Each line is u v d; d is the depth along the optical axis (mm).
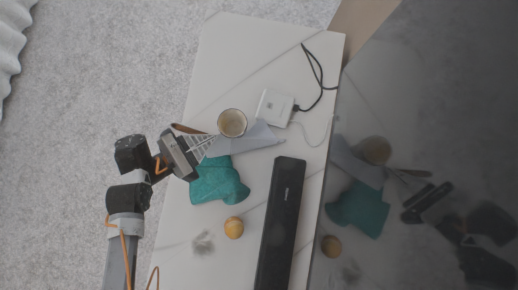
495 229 129
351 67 401
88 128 1519
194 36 1584
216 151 748
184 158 544
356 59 385
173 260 753
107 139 1513
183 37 1583
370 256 241
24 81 1545
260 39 827
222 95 807
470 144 153
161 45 1577
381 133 265
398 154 227
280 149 790
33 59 1560
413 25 242
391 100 257
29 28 1581
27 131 1514
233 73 815
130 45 1575
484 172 141
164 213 767
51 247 1446
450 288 148
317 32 832
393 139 240
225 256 756
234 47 824
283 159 725
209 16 834
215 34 828
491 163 137
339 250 315
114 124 1522
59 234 1454
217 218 767
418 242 181
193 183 771
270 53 823
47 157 1499
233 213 769
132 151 481
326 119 802
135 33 1583
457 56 177
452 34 186
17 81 1545
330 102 807
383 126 263
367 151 289
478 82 156
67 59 1562
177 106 1537
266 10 1606
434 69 199
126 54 1569
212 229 763
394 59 267
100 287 1426
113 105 1535
